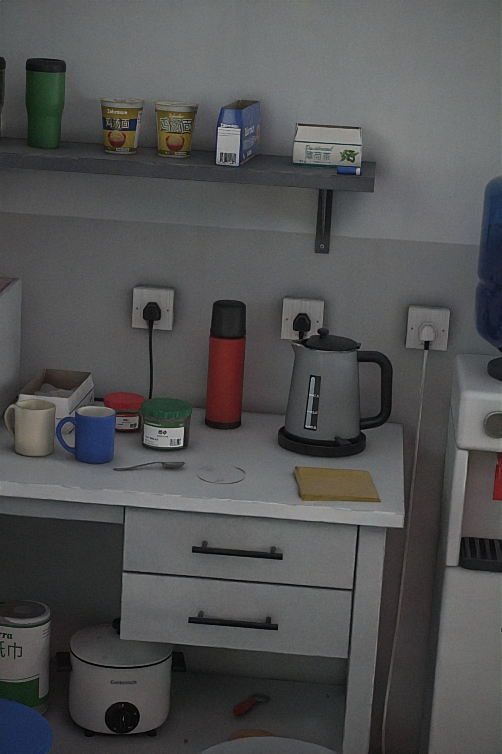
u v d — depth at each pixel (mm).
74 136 3603
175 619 3238
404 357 3663
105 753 3450
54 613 3876
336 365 3404
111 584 3847
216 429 3572
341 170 3344
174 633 3245
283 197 3599
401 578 3717
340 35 3507
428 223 3588
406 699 3857
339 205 3594
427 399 3681
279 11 3505
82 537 3825
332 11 3496
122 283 3673
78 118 3593
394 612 3808
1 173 3636
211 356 3548
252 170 3350
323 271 3631
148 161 3370
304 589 3202
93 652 3498
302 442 3438
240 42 3527
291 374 3692
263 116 3561
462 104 3521
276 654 3856
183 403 3435
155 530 3197
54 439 3438
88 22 3542
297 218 3608
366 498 3175
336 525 3166
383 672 3845
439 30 3488
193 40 3534
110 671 3467
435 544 3761
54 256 3671
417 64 3509
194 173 3360
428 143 3547
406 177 3568
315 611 3211
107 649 3502
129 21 3535
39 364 3733
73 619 3875
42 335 3717
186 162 3388
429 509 3742
